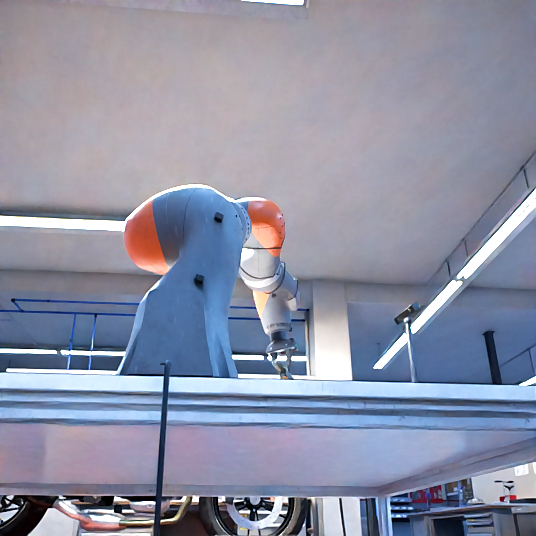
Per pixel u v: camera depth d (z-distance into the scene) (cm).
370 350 699.9
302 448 109.8
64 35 262.2
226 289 85.7
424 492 778.0
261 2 241.0
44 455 119.8
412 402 71.1
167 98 299.6
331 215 407.8
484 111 308.3
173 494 183.8
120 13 251.2
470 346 684.7
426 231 428.8
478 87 291.9
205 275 82.0
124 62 277.0
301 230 427.7
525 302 521.5
